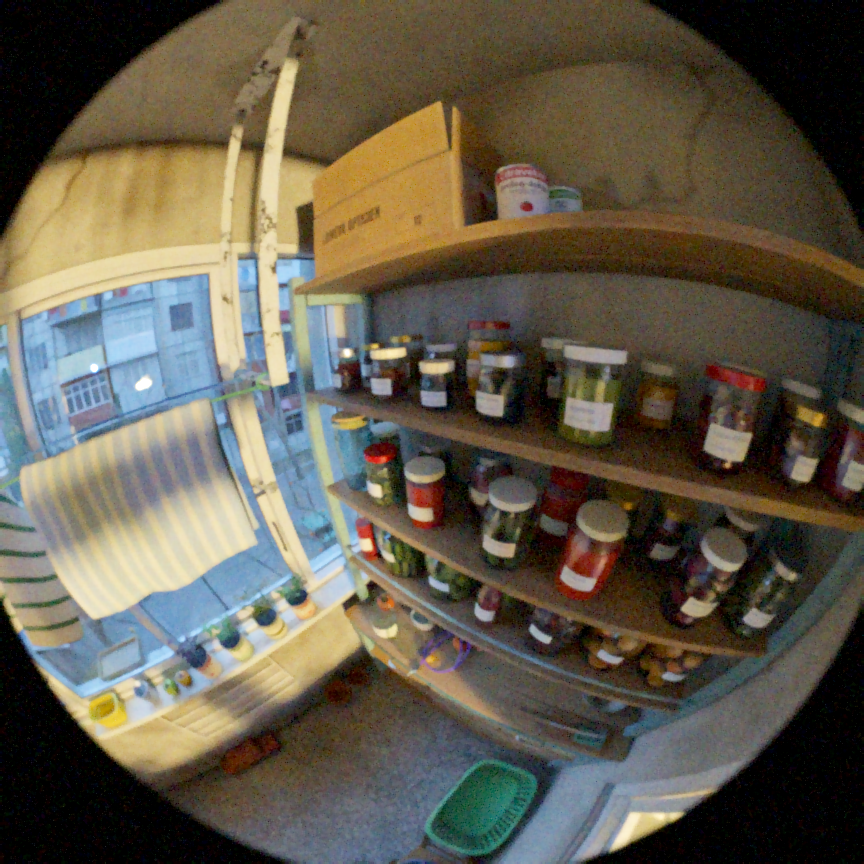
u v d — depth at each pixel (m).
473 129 0.287
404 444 0.861
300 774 0.453
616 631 0.290
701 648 0.187
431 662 0.719
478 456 0.556
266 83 0.203
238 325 0.595
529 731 0.426
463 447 0.715
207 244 0.454
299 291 0.539
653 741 0.203
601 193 0.325
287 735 0.676
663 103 0.144
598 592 0.354
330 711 0.901
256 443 0.704
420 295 0.651
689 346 0.327
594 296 0.413
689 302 0.303
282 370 0.315
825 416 0.082
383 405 0.498
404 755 0.681
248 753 0.436
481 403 0.380
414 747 0.732
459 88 0.329
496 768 0.575
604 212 0.180
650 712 0.321
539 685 0.582
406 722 0.887
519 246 0.294
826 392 0.126
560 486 0.494
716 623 0.206
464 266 0.429
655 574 0.359
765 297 0.196
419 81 0.303
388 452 0.625
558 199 0.298
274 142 0.196
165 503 0.230
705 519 0.358
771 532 0.233
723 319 0.269
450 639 0.810
